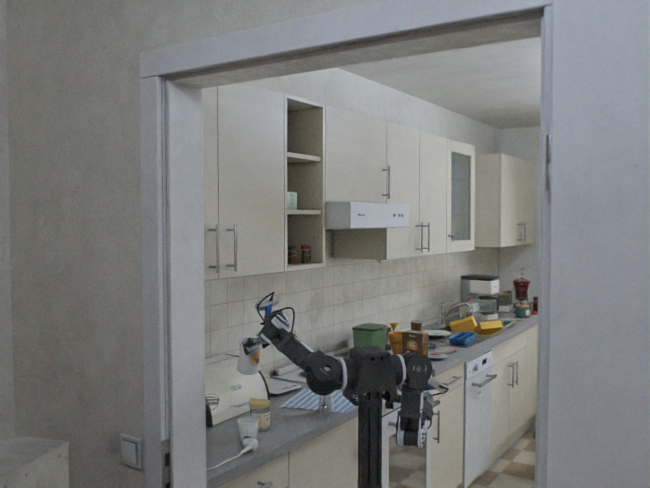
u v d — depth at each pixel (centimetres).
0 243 192.9
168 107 156.9
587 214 94.7
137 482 166.6
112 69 166.3
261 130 243.3
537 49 311.9
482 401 387.1
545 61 104.6
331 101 346.7
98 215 171.4
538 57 327.3
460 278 509.6
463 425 364.9
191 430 165.6
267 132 246.4
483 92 418.3
